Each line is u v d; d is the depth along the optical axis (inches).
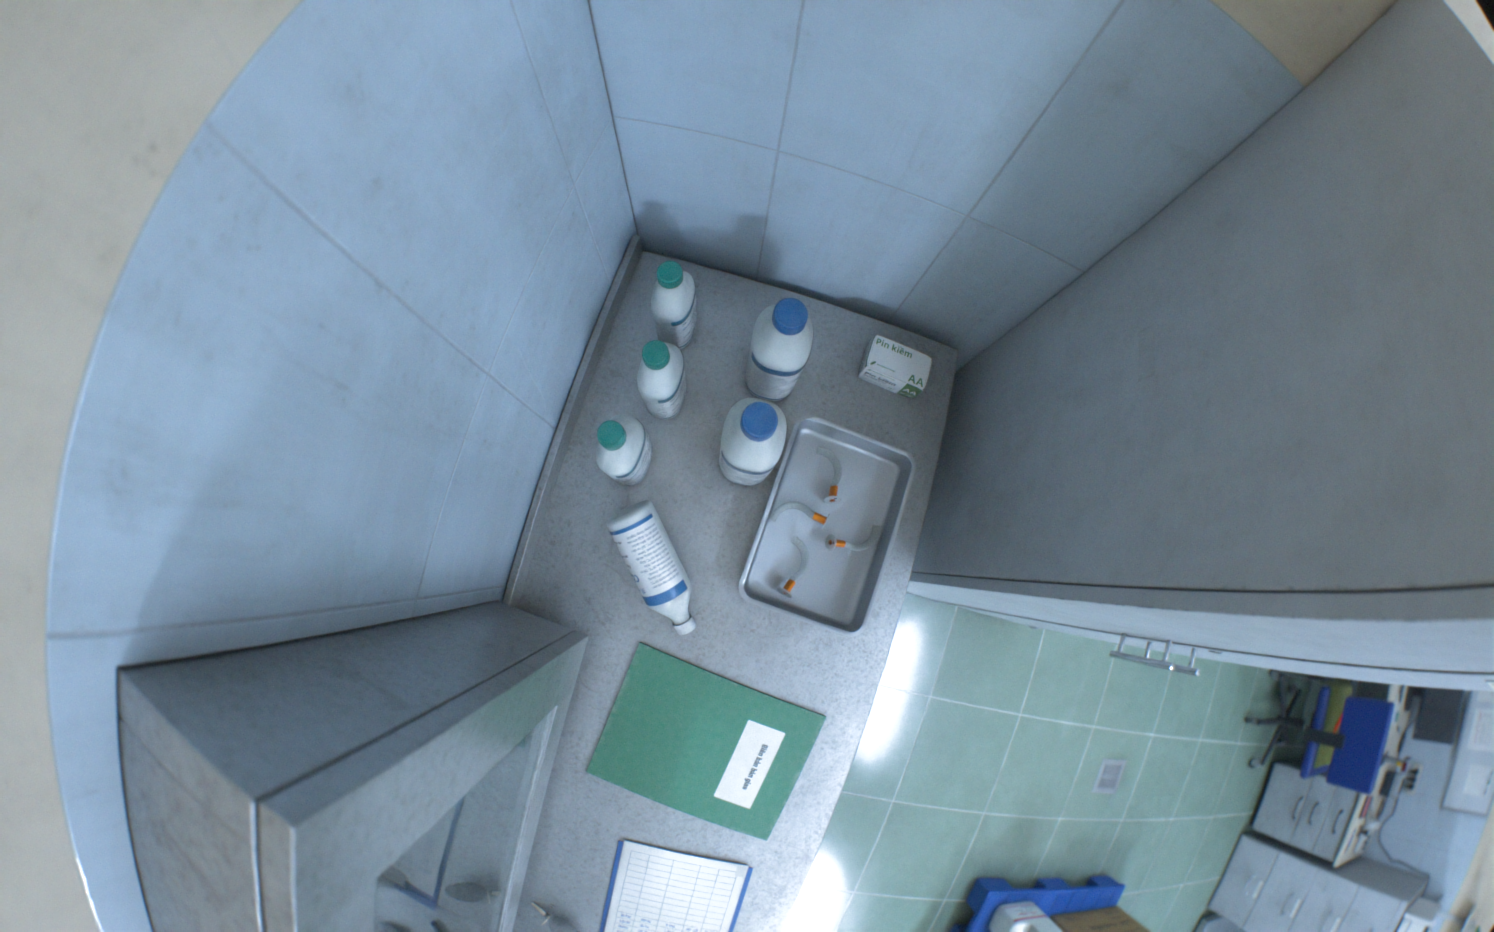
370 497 14.78
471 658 17.74
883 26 13.91
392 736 10.09
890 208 23.88
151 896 4.69
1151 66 10.27
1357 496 6.28
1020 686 64.86
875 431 32.79
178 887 4.90
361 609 15.42
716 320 33.55
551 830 28.78
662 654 30.40
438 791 11.61
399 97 9.80
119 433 5.43
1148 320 16.44
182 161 4.97
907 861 61.04
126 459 5.70
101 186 3.47
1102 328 19.82
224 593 9.00
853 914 59.70
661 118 22.09
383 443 14.81
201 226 6.06
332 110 8.00
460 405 19.09
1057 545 20.02
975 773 63.03
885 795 62.54
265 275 8.24
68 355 3.90
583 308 28.92
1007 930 50.12
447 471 19.50
